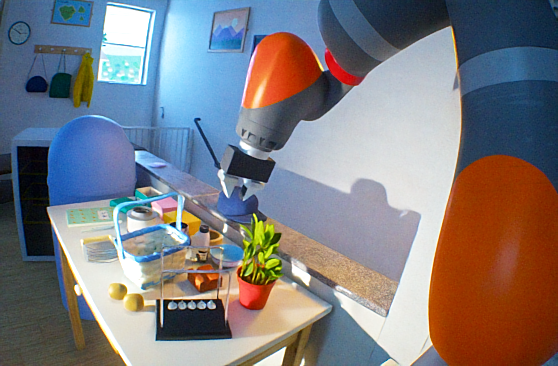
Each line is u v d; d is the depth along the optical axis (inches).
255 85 21.19
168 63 142.73
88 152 52.02
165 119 147.72
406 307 29.97
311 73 20.82
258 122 21.75
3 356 43.14
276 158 100.57
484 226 9.28
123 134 58.85
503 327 7.98
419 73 67.54
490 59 10.28
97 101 135.37
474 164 10.58
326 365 37.69
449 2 11.36
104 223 43.76
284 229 47.46
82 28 118.86
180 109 137.49
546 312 7.57
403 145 72.37
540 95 9.07
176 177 63.00
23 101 110.97
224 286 35.42
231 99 112.92
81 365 48.95
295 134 94.45
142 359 23.07
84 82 125.00
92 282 30.90
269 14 96.72
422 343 28.84
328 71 23.38
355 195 82.64
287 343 34.03
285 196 99.46
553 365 19.06
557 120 8.79
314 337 38.69
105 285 31.00
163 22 144.65
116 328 25.63
